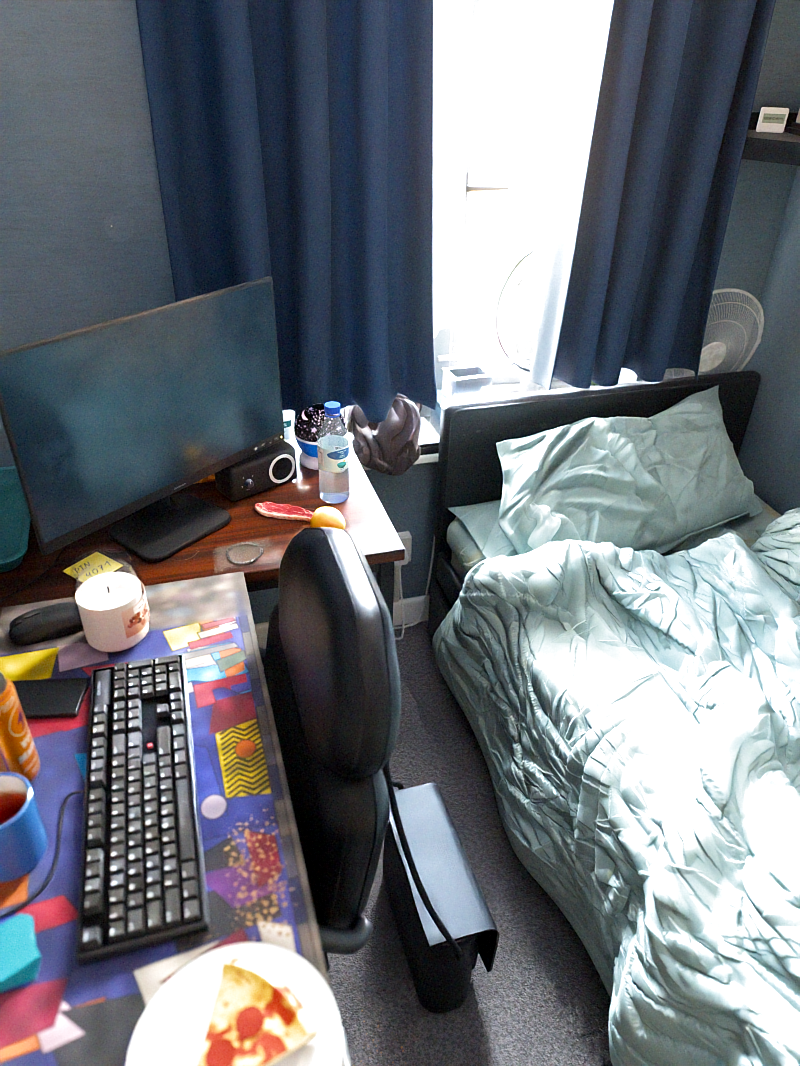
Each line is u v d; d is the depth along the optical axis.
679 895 1.147
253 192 1.496
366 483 1.708
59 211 1.543
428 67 1.480
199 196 1.565
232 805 0.970
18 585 1.368
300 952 0.819
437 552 2.160
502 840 1.776
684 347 2.064
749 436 2.276
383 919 1.611
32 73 1.412
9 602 1.328
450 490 2.052
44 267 1.589
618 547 1.811
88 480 1.277
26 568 1.411
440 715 2.093
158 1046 0.730
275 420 1.593
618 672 1.526
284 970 0.789
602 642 1.591
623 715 1.425
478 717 1.837
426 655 2.292
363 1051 1.403
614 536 1.800
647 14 1.527
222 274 1.648
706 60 1.660
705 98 1.680
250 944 0.806
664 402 2.104
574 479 1.817
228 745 1.050
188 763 1.005
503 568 1.678
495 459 2.040
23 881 0.877
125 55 1.438
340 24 1.477
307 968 0.787
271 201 1.617
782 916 1.042
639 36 1.546
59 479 1.233
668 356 1.989
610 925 1.321
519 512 1.792
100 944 0.800
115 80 1.454
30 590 1.357
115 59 1.437
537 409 1.994
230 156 1.459
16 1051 0.733
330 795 0.960
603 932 1.342
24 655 1.186
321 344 1.708
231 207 1.515
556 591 1.633
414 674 2.223
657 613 1.567
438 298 1.988
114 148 1.512
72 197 1.536
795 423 2.097
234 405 1.486
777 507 2.206
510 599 1.658
